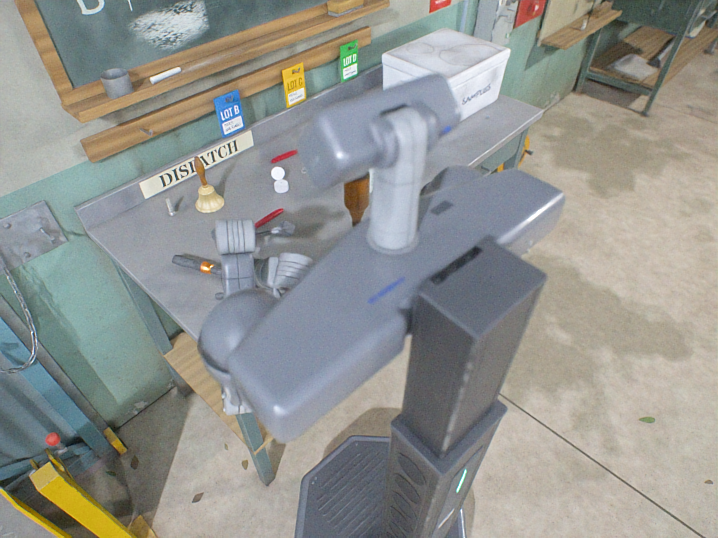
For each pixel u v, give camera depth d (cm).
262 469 159.8
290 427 49.3
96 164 127.9
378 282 58.4
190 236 130.3
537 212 68.1
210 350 58.2
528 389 196.5
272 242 128.7
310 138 51.8
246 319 57.3
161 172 140.2
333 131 49.0
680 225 267.5
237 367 50.6
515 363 205.1
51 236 127.8
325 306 55.8
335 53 168.7
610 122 346.0
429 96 53.9
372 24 178.5
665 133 335.5
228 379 58.6
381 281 58.5
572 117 351.0
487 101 179.3
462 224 65.9
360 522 138.6
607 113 355.1
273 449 179.1
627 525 161.0
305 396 48.5
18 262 124.7
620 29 392.8
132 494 167.9
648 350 209.7
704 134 334.6
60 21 104.3
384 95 51.8
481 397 66.8
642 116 351.7
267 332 53.2
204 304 113.7
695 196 285.8
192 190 144.6
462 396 58.8
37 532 121.3
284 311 55.3
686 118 350.0
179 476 172.2
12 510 111.8
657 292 233.1
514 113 177.3
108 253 127.3
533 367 203.7
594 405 191.5
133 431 183.9
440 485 74.5
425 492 79.9
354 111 50.1
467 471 84.8
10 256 122.5
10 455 149.9
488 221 66.4
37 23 100.8
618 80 352.8
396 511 97.8
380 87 191.8
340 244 63.1
